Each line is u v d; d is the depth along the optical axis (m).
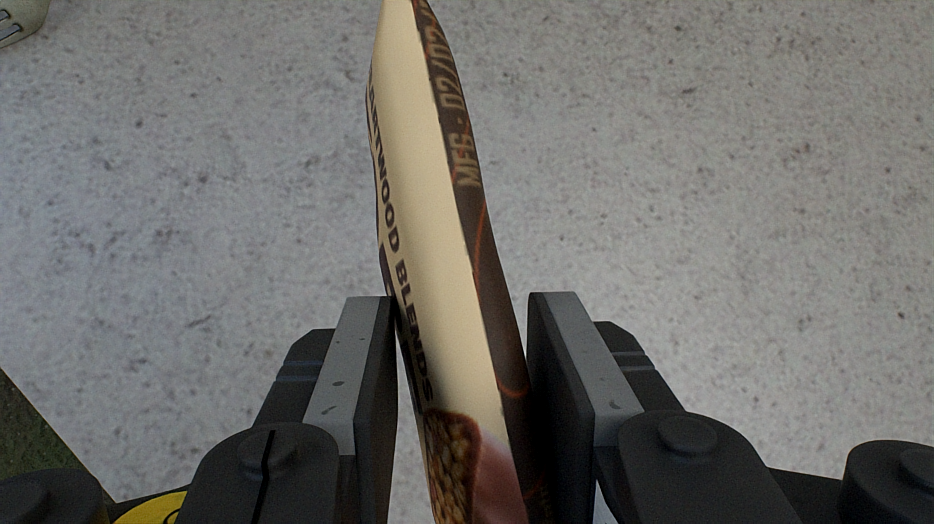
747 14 0.362
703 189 0.339
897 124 0.354
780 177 0.343
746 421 0.317
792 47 0.359
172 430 0.300
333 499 0.050
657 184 0.338
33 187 0.318
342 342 0.079
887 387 0.325
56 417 0.298
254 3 0.345
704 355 0.322
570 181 0.336
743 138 0.347
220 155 0.327
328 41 0.343
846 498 0.053
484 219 0.085
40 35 0.334
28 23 0.329
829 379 0.324
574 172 0.337
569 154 0.339
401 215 0.087
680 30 0.357
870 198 0.344
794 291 0.332
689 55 0.354
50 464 0.955
